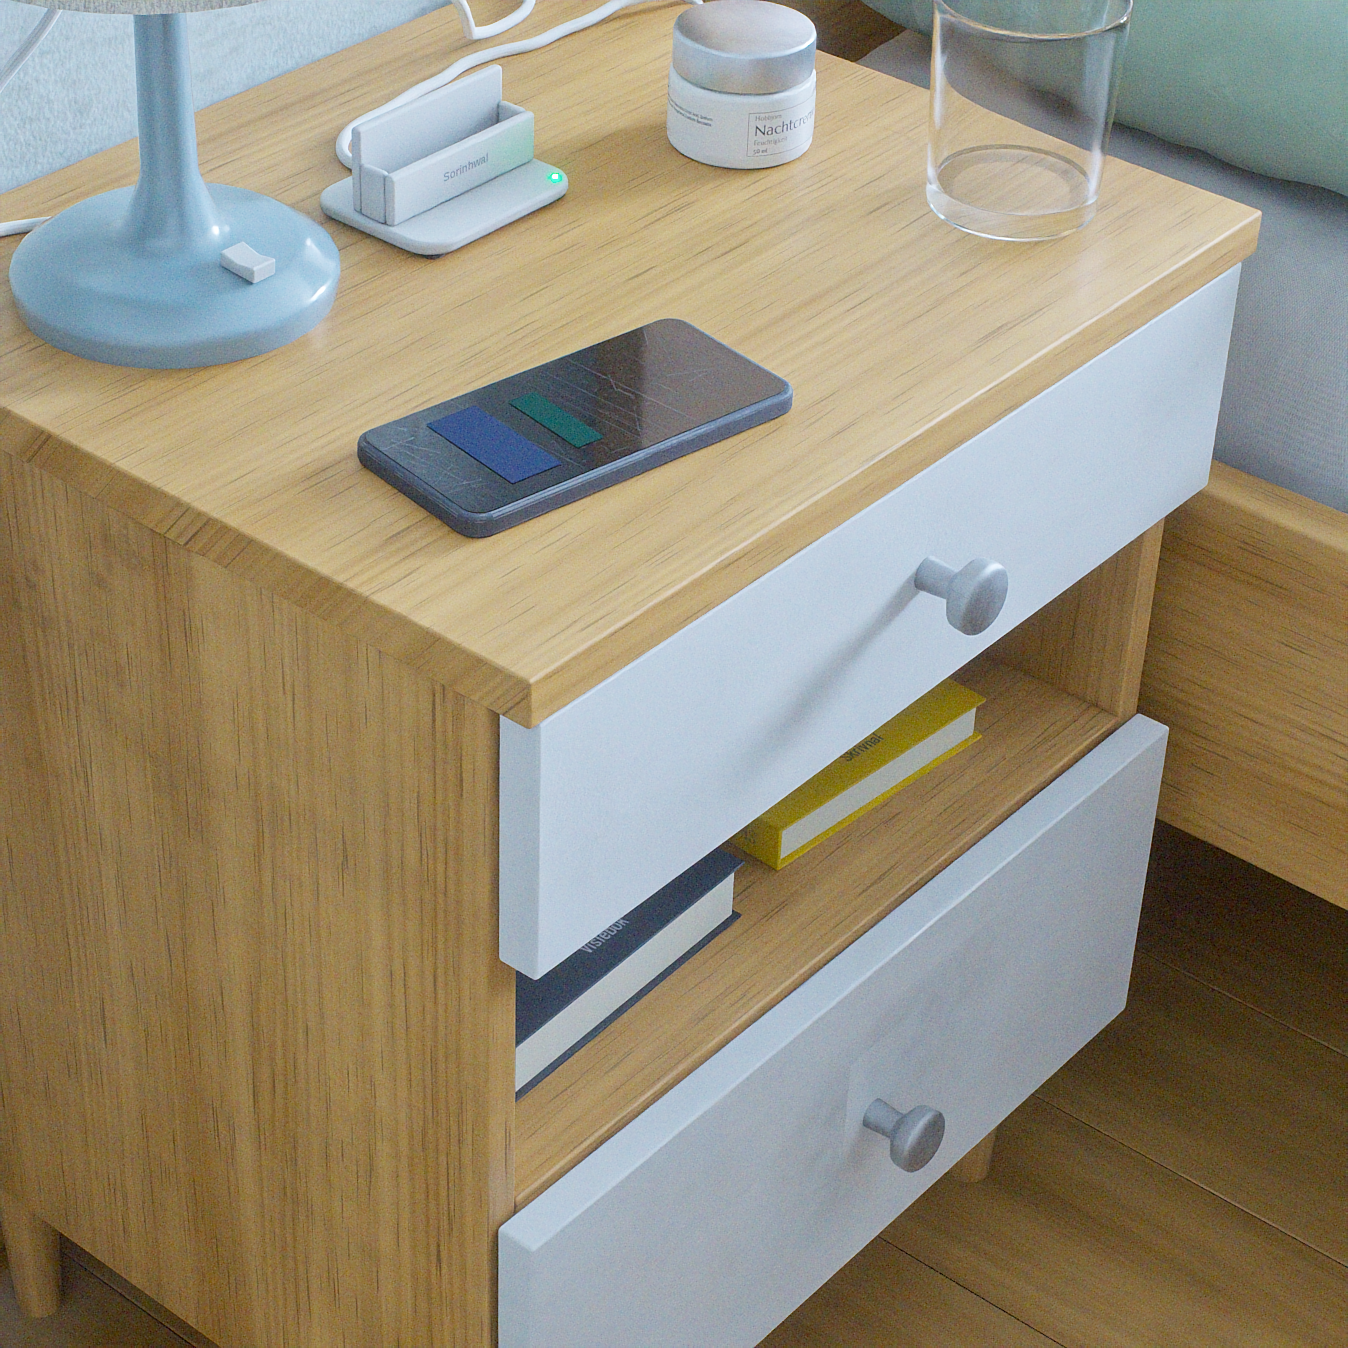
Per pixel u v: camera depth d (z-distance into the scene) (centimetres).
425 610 102.3
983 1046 140.9
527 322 118.5
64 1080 132.2
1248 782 146.9
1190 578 143.8
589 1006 123.4
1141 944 176.8
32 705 120.4
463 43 139.5
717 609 107.0
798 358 117.0
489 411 111.1
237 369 114.8
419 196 123.2
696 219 126.1
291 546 105.1
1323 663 140.9
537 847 103.9
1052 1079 167.3
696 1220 124.7
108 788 119.5
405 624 102.0
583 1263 118.4
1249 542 140.7
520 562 104.8
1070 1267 155.9
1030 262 124.0
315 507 107.2
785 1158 129.0
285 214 120.3
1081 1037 150.1
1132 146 148.5
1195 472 134.2
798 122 129.6
